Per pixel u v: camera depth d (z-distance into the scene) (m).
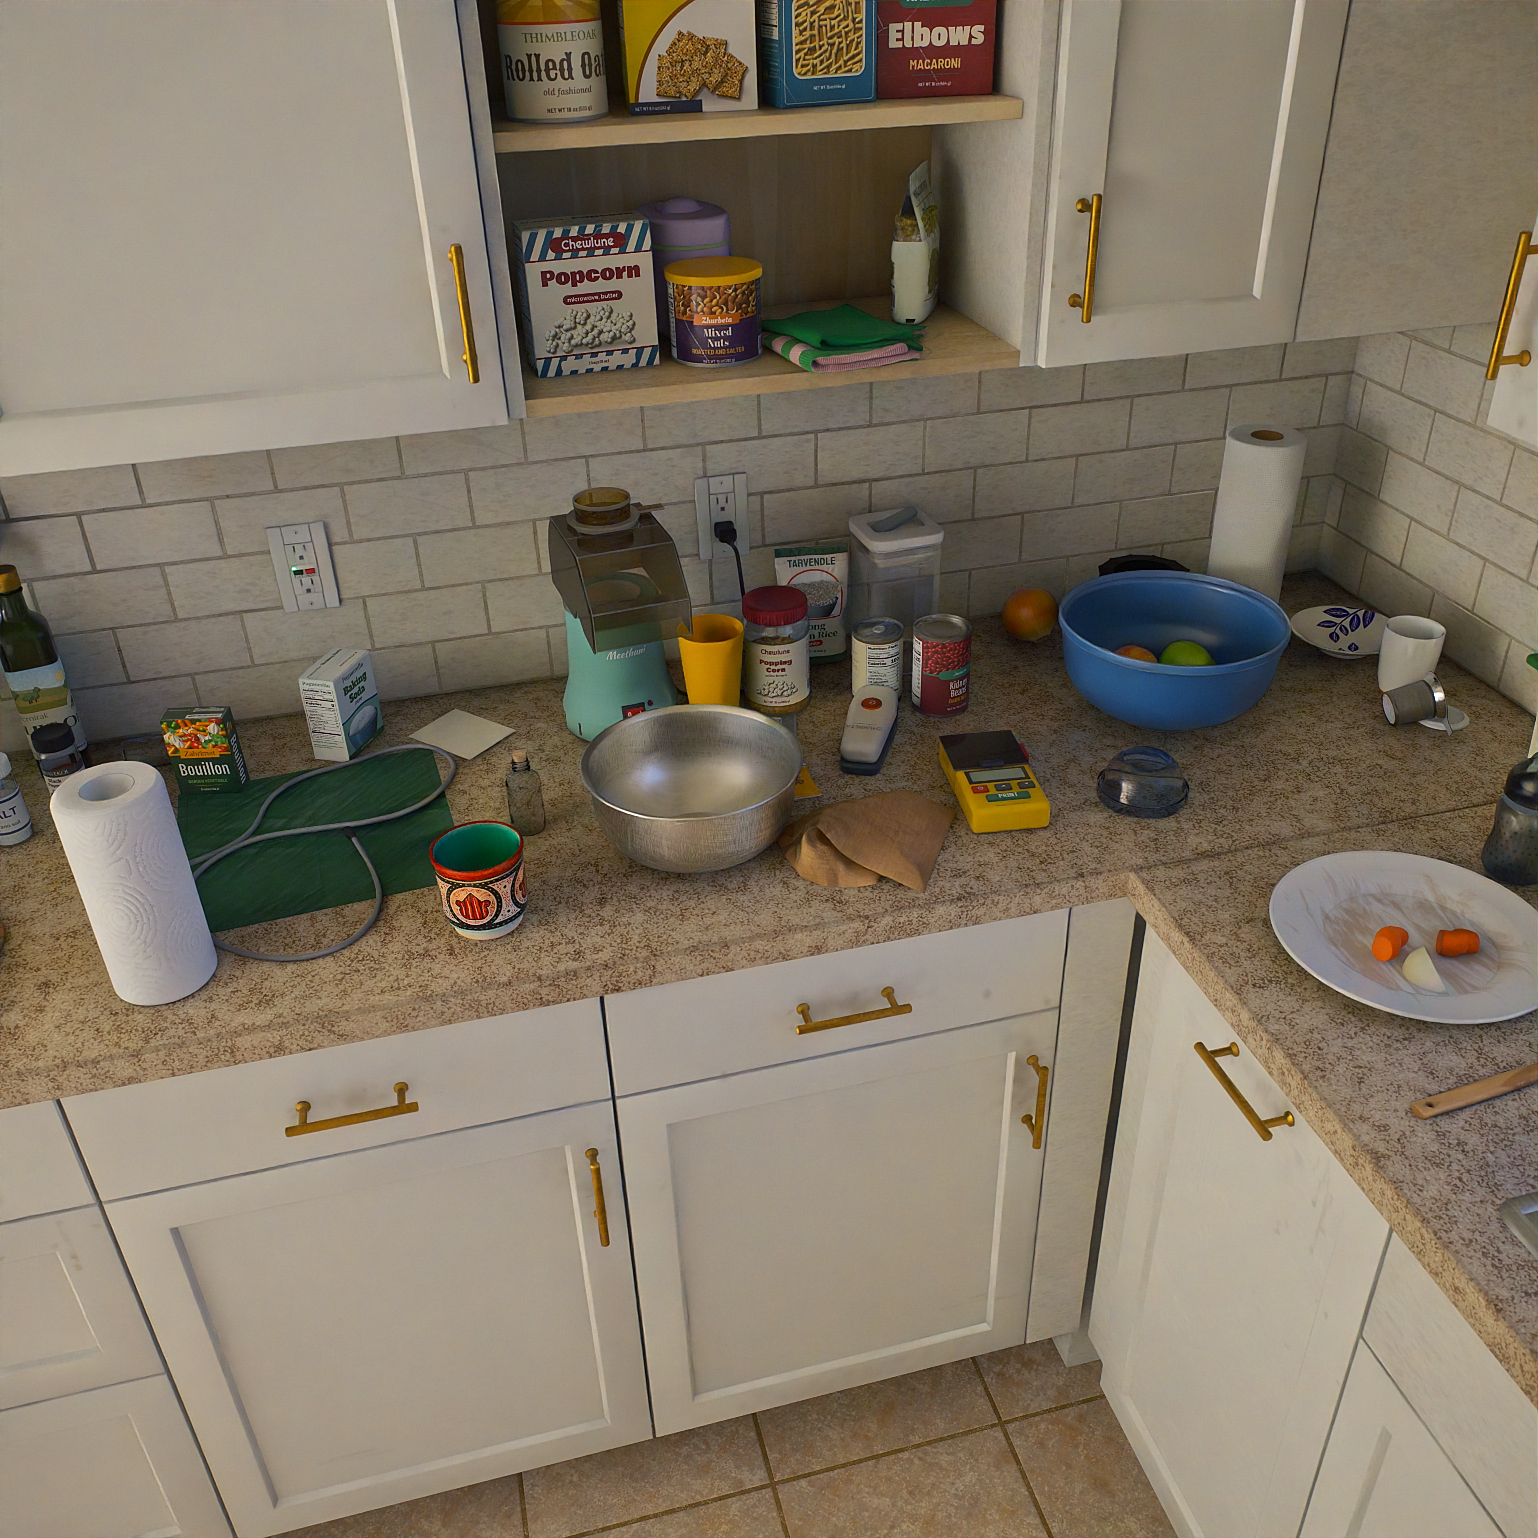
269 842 1.598
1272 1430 1.432
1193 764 1.689
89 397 1.309
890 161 1.688
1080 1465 1.894
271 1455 1.661
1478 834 1.548
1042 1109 1.630
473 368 1.340
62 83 1.181
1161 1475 1.711
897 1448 1.924
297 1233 1.494
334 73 1.227
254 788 1.699
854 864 1.506
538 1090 1.468
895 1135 1.655
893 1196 1.710
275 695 1.834
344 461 1.704
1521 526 1.733
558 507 1.802
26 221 1.225
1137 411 1.944
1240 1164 1.410
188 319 1.297
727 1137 1.586
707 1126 1.569
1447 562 1.871
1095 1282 1.876
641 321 1.497
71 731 1.626
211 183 1.246
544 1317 1.660
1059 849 1.545
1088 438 1.946
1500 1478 1.070
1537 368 1.258
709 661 1.721
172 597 1.735
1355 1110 1.203
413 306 1.341
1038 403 1.900
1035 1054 1.634
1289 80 1.441
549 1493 1.881
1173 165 1.460
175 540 1.701
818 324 1.566
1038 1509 1.845
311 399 1.353
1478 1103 1.206
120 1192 1.396
